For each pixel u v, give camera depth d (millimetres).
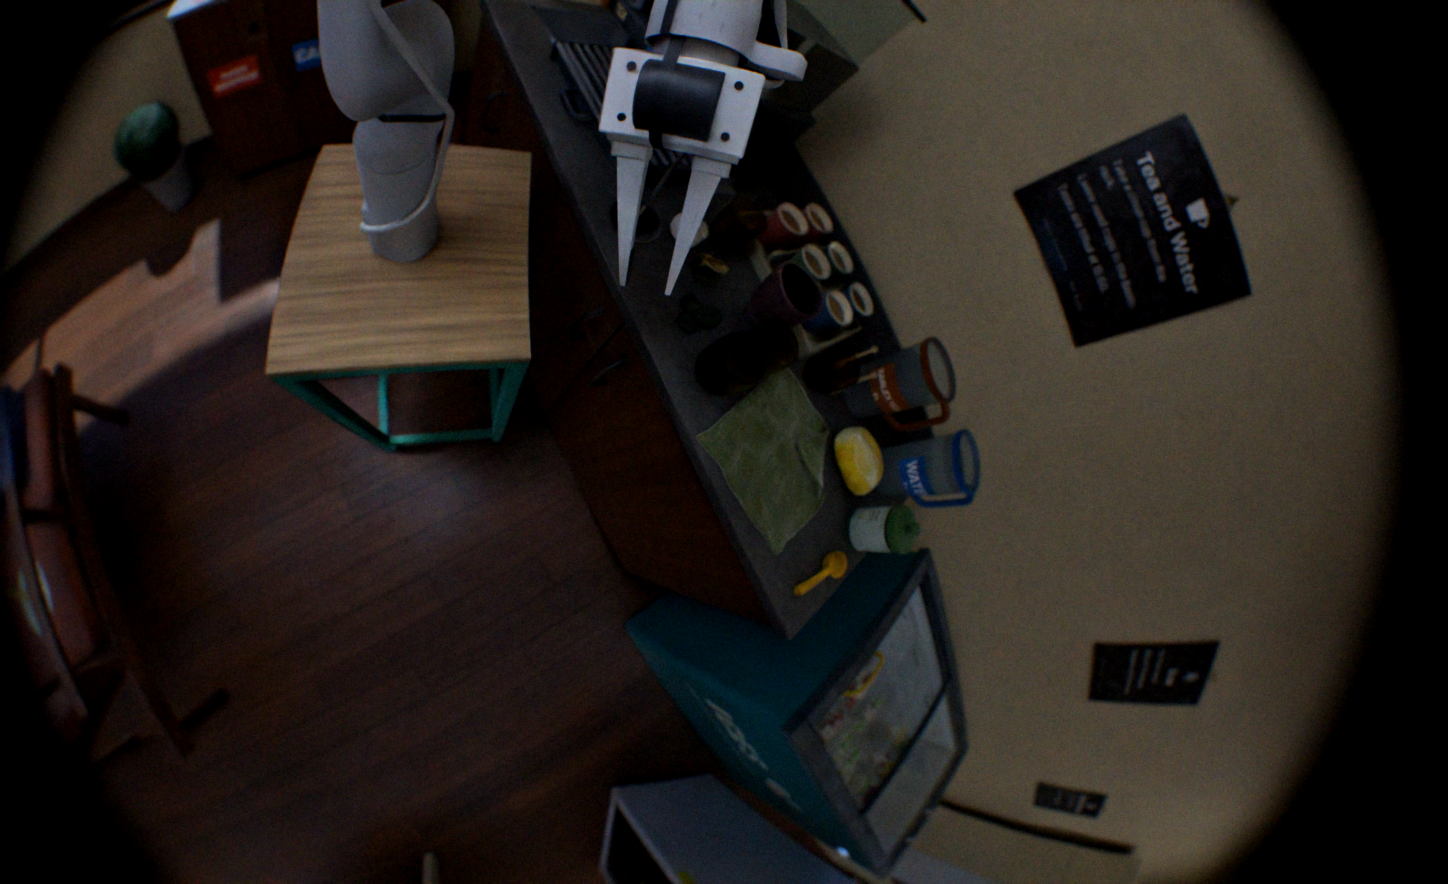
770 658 752
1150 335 361
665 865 679
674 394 541
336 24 103
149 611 348
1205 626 306
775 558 583
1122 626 490
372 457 932
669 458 637
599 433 844
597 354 703
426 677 873
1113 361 431
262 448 727
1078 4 186
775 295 541
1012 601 734
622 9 382
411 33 153
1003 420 646
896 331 767
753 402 607
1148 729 398
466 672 944
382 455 951
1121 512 476
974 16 328
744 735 735
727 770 1256
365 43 126
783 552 593
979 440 704
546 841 871
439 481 1035
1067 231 415
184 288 553
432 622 931
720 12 152
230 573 590
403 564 925
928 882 767
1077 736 596
